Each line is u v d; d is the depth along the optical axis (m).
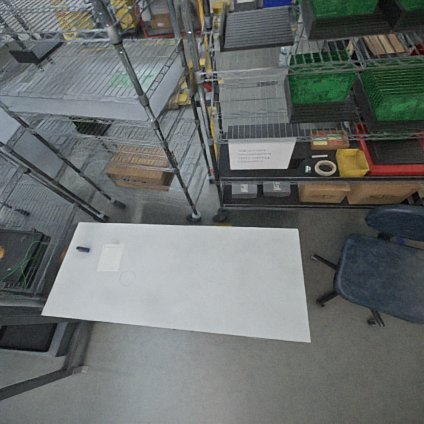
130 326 1.624
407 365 1.324
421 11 0.736
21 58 1.078
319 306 1.534
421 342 1.369
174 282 1.028
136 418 1.363
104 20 0.620
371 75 0.947
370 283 1.157
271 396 1.334
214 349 1.488
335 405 1.279
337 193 1.483
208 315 0.942
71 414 1.413
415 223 1.042
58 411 1.429
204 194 2.113
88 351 1.578
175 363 1.477
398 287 1.132
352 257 1.232
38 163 1.577
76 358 1.566
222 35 0.754
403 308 1.085
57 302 1.051
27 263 1.187
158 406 1.378
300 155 1.234
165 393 1.405
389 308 1.093
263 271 1.002
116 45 0.678
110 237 1.188
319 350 1.414
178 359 1.486
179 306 0.974
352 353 1.385
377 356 1.363
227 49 0.784
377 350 1.377
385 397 1.268
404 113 0.903
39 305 1.065
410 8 0.741
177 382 1.425
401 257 1.200
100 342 1.597
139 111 0.988
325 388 1.320
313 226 1.822
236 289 0.979
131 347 1.557
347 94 0.998
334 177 1.253
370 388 1.295
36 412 1.441
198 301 0.974
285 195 1.670
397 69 0.917
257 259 1.032
